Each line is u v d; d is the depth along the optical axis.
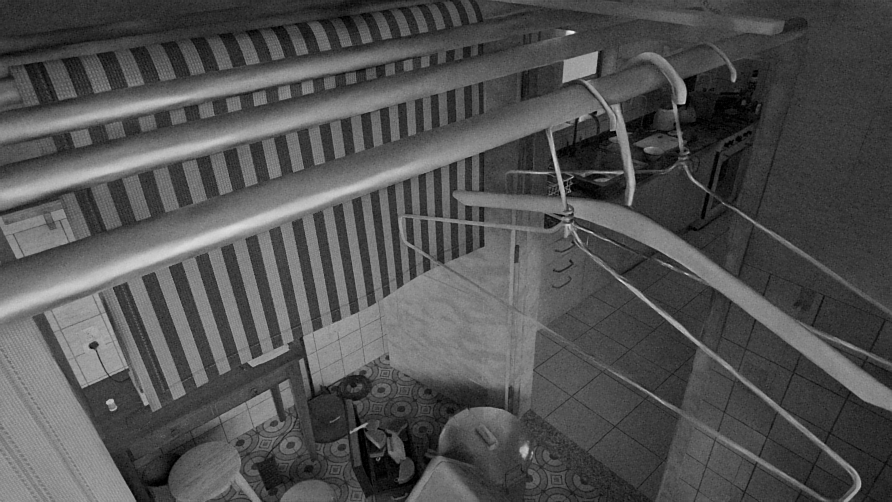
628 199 0.418
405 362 3.372
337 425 3.015
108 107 0.338
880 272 1.441
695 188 4.462
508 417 2.491
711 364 1.927
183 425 2.293
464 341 2.938
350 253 0.620
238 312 0.563
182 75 0.442
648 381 3.339
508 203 0.521
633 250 0.528
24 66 0.385
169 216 0.197
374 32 0.543
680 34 1.604
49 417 0.277
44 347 0.264
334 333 3.226
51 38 0.543
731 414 1.957
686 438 2.136
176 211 0.200
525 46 0.426
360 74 0.547
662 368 3.429
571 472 2.813
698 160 4.296
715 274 0.383
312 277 0.599
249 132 0.300
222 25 0.554
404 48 0.464
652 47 3.878
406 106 0.601
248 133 0.300
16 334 0.254
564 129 3.942
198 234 0.199
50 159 0.249
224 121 0.292
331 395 3.100
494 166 2.311
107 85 0.411
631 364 3.466
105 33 0.571
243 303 0.562
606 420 3.093
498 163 2.292
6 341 0.252
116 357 2.431
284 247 0.563
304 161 0.541
